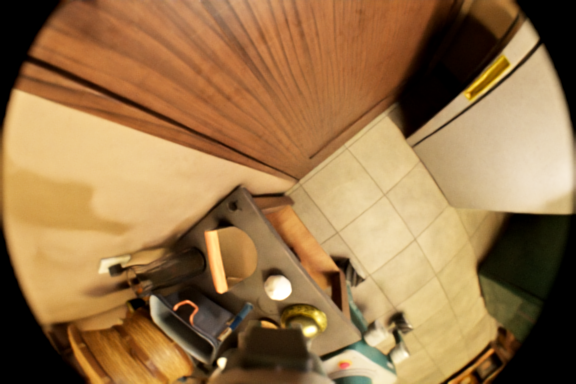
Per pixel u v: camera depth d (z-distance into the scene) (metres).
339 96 0.376
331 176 0.857
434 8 0.189
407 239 0.729
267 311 0.352
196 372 0.279
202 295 0.391
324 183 0.862
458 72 0.551
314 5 0.130
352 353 0.330
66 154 0.067
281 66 0.198
